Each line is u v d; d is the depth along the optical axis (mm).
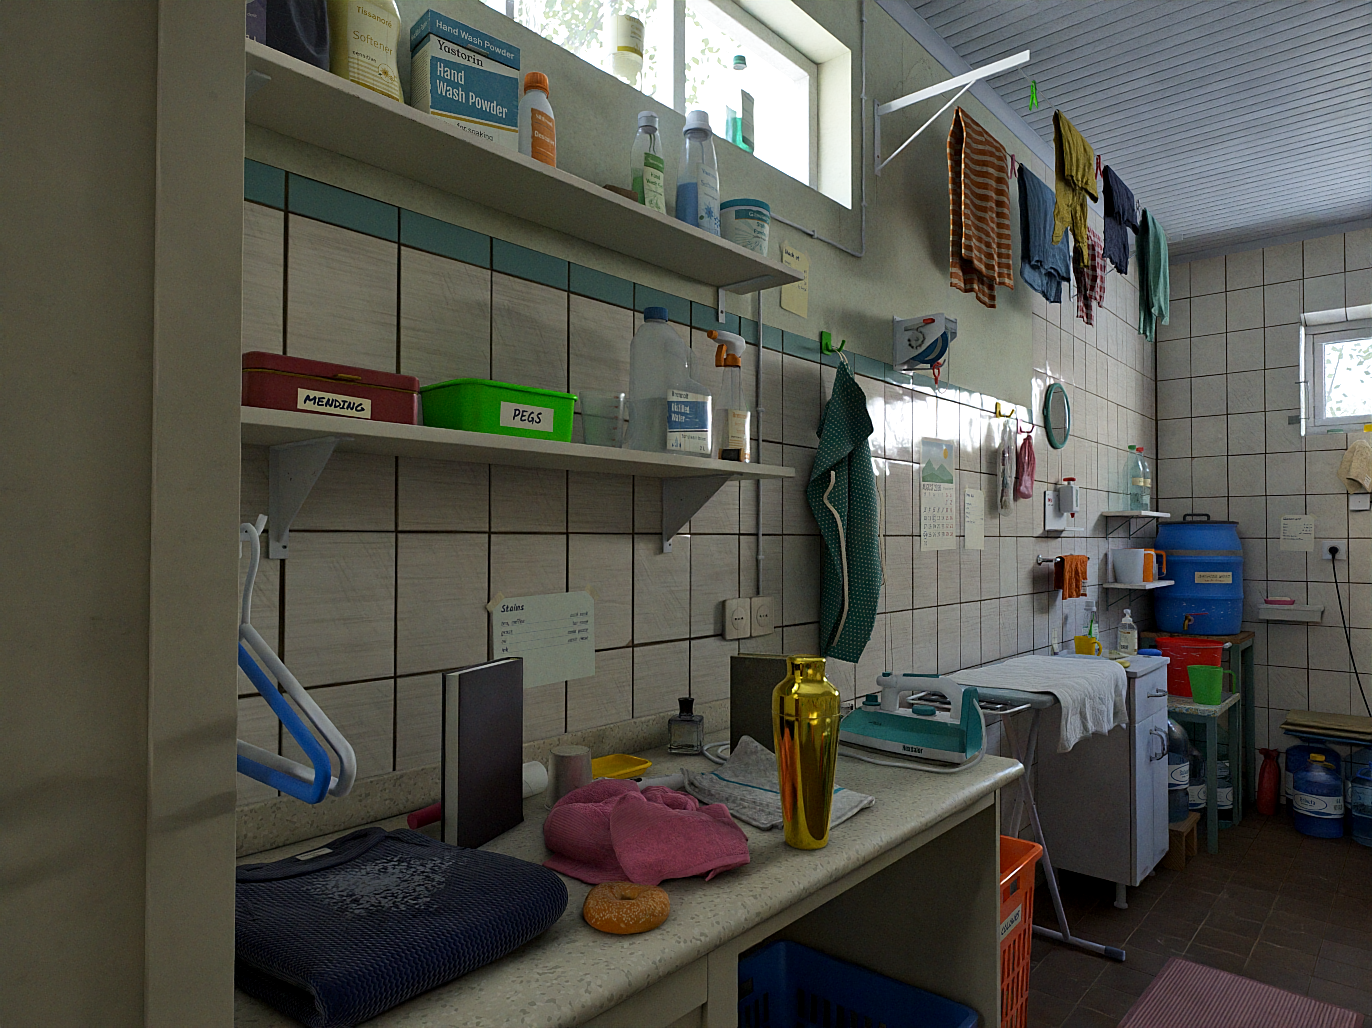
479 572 1297
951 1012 1497
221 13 609
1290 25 2401
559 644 1412
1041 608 3129
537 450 1130
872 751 1522
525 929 779
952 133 2231
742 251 1538
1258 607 4010
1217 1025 2193
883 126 2270
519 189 1251
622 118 1538
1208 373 4272
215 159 605
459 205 1279
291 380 916
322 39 1007
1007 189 2402
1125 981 2419
